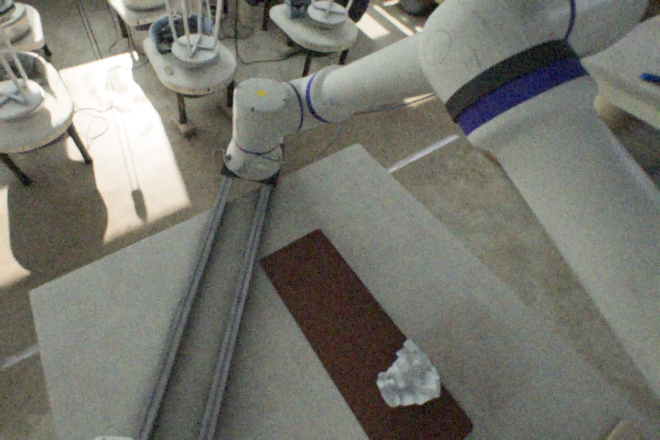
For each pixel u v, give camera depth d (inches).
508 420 28.56
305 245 37.77
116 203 76.90
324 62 114.21
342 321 32.92
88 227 72.91
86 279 34.62
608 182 11.01
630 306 10.90
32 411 52.90
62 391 28.67
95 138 88.99
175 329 30.96
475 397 29.49
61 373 29.47
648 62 63.80
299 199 41.67
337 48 92.33
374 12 137.20
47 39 116.66
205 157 86.33
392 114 99.15
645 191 10.74
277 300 34.01
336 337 32.00
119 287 34.24
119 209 75.96
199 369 30.04
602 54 64.95
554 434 28.08
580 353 60.97
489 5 12.67
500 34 12.34
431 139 93.33
